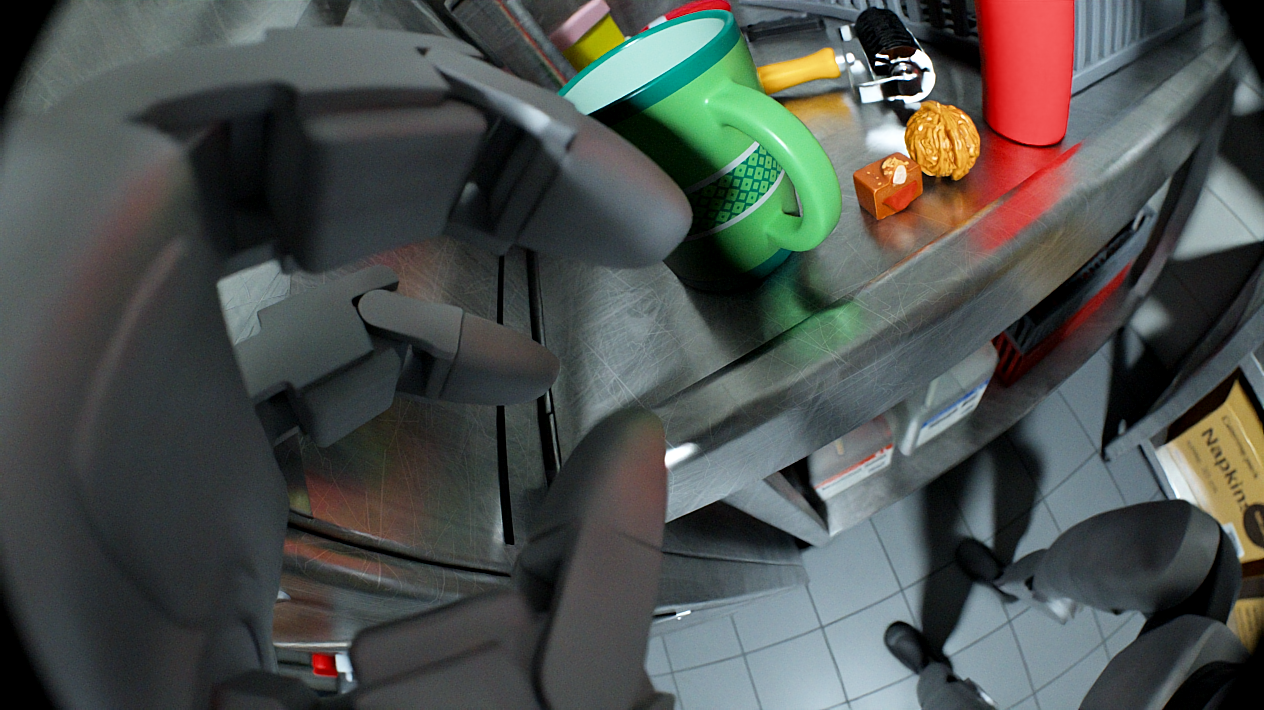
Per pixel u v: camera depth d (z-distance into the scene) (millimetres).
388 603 100
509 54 233
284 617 126
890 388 146
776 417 136
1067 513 500
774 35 314
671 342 197
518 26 217
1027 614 462
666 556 244
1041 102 102
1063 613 251
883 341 121
